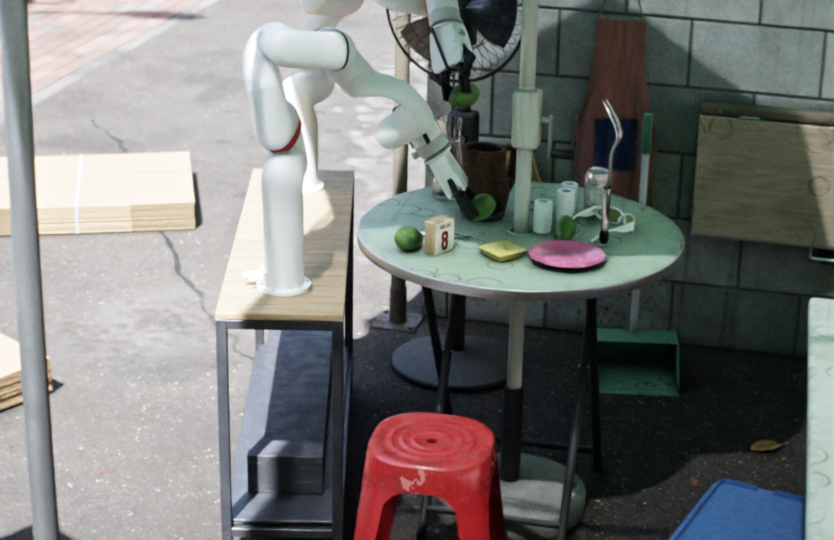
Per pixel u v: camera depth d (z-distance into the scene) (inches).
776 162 194.25
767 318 205.10
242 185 266.32
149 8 393.33
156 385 194.75
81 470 174.30
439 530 164.27
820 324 138.76
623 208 166.44
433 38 154.37
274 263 149.28
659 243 156.92
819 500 109.72
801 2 191.18
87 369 198.51
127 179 254.48
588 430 185.84
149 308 217.01
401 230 152.28
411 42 186.62
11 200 106.68
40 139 289.00
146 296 220.92
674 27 195.96
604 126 199.12
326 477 161.53
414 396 193.46
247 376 197.72
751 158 194.86
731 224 197.84
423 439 143.62
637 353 203.11
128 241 240.83
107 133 292.83
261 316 145.81
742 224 197.50
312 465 157.16
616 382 197.59
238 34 367.93
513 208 165.71
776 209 195.93
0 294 220.48
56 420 185.33
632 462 178.66
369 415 188.49
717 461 179.08
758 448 181.61
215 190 263.69
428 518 166.51
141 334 208.87
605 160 200.53
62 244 239.14
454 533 163.76
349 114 306.97
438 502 166.27
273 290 150.00
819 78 193.66
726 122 194.32
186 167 260.31
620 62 196.91
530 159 156.57
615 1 196.65
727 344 207.54
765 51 194.18
